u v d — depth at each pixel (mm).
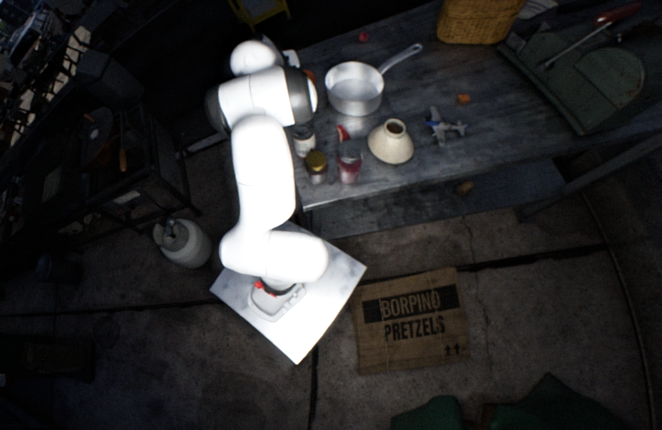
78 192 1674
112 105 2514
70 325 2677
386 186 373
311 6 835
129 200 1571
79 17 2796
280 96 259
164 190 1980
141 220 1883
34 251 3363
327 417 846
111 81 2093
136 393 1859
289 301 647
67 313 2756
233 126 341
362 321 794
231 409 1279
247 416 1193
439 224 490
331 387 874
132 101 2335
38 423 2651
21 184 2142
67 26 3057
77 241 2475
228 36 1522
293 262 385
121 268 2231
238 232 452
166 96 2094
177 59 2024
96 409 2158
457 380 353
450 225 441
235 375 1314
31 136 5184
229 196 1520
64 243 3055
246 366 1275
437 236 503
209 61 1700
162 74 2178
